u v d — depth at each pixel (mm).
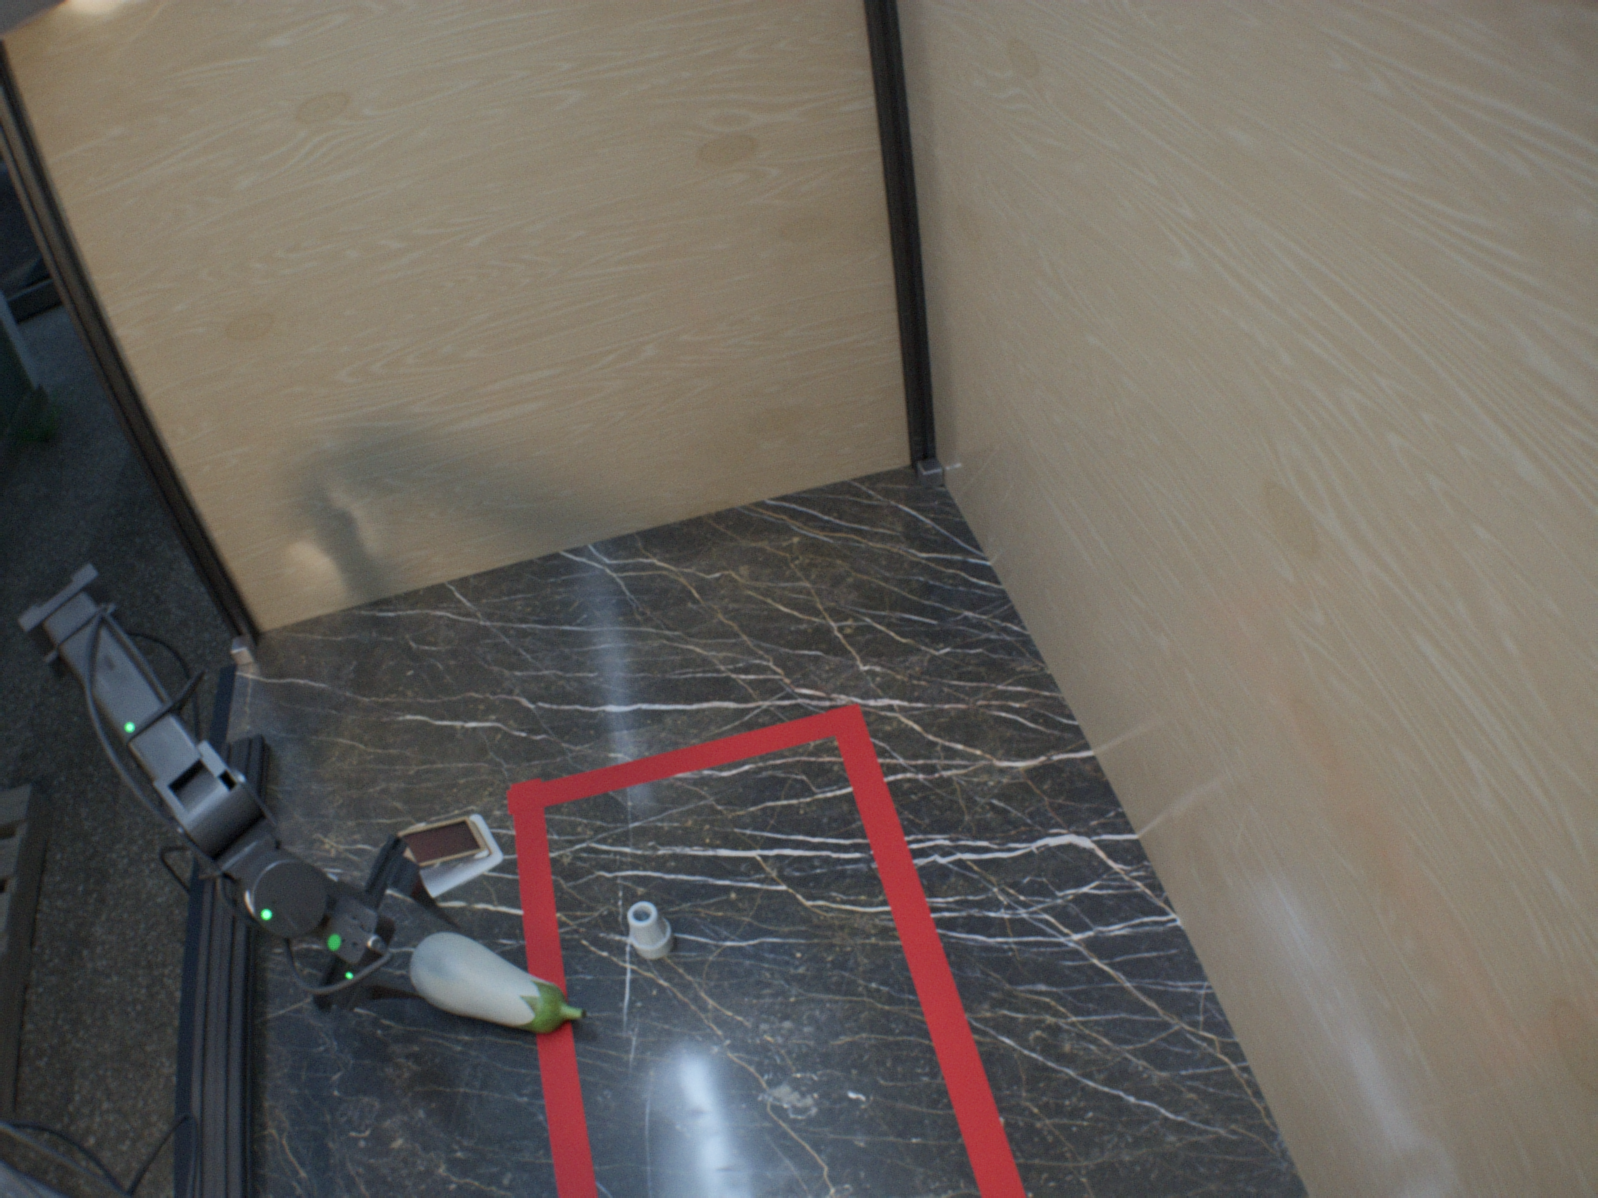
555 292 1297
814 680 1312
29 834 2389
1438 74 397
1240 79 561
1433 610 529
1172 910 1027
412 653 1439
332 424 1338
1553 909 454
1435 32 387
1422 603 538
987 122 981
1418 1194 607
